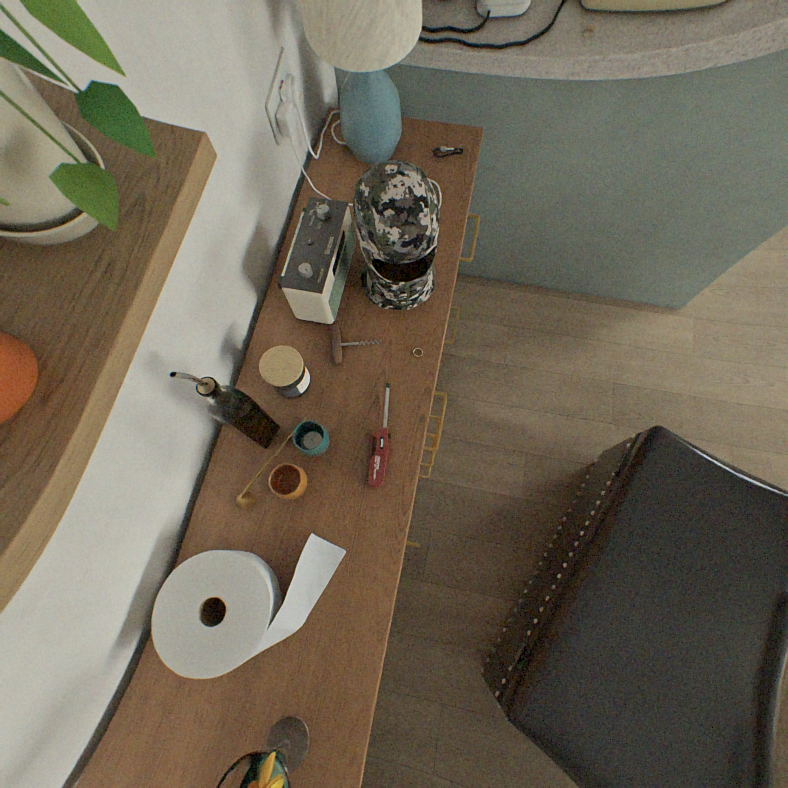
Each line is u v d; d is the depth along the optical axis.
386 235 0.772
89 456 0.324
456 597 1.561
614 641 1.089
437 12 1.141
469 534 1.626
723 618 1.104
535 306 1.915
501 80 1.172
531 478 1.685
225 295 0.869
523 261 1.807
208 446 0.914
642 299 1.884
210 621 0.762
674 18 1.089
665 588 1.123
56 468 0.301
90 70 0.536
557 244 1.680
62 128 0.334
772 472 1.677
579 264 1.759
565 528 1.471
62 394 0.317
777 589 1.126
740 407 1.756
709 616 1.105
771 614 1.111
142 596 0.781
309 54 1.068
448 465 1.706
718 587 1.124
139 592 0.770
